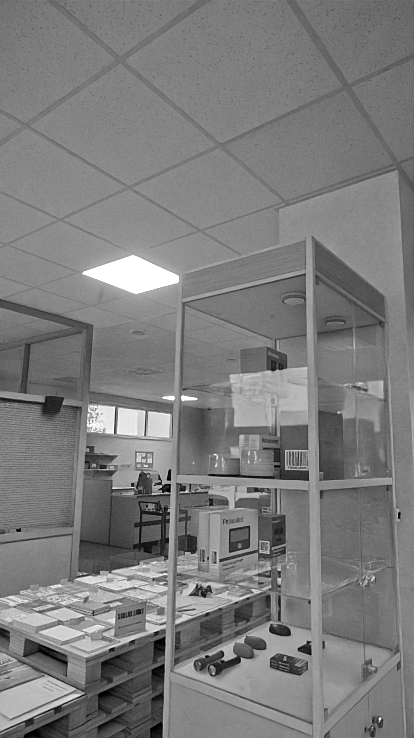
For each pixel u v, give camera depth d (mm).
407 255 2357
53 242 3259
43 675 2494
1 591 4206
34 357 7055
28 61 1768
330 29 1614
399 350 2229
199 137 2166
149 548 6787
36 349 6525
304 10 1548
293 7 1535
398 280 2282
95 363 7413
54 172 2455
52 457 4765
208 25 1607
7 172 2463
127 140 2197
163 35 1649
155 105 1976
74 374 8441
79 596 3309
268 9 1546
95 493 9225
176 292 4184
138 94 1918
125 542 8552
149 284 3991
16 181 2543
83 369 5122
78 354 6792
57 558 4666
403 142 2172
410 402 2167
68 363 7455
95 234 3128
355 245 2443
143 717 2624
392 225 2341
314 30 1619
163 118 2050
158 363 7308
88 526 9202
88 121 2078
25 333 5686
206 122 2069
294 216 2693
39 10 1565
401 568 2082
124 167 2401
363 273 2394
